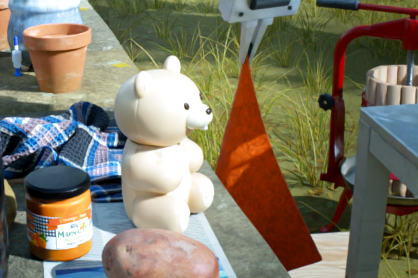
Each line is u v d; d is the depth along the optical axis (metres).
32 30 1.318
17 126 0.915
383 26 2.002
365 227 1.021
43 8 1.367
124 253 0.635
